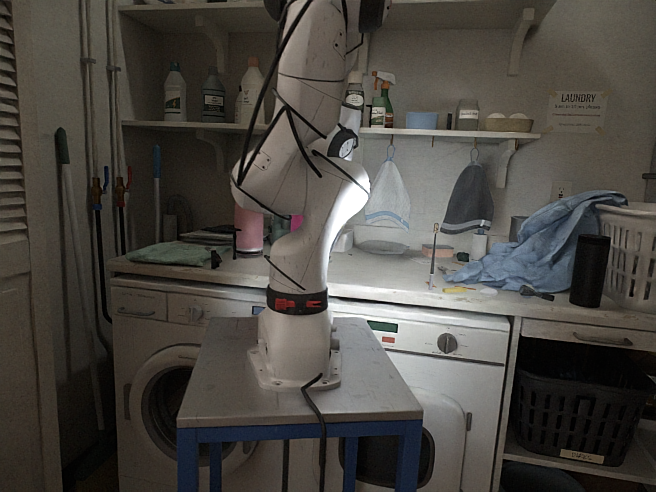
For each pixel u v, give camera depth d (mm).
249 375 799
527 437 1302
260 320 879
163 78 2030
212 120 1845
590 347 1633
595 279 1162
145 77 1907
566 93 1688
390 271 1485
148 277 1473
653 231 1105
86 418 1737
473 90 1758
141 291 1419
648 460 1295
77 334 1653
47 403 1280
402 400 738
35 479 1279
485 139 1601
